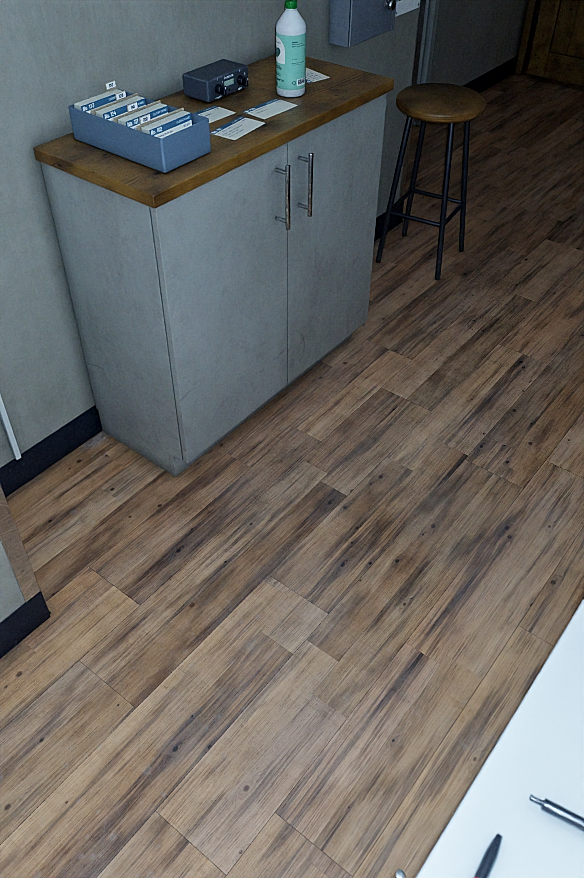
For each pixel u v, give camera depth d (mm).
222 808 1542
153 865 1464
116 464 2255
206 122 1674
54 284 1977
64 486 2189
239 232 1869
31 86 1686
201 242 1772
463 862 647
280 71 1952
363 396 2494
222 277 1892
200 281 1830
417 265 3103
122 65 1853
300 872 1458
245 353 2123
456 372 2591
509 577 1968
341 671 1768
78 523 2088
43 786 1571
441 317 2831
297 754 1625
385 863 1470
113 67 1835
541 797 687
